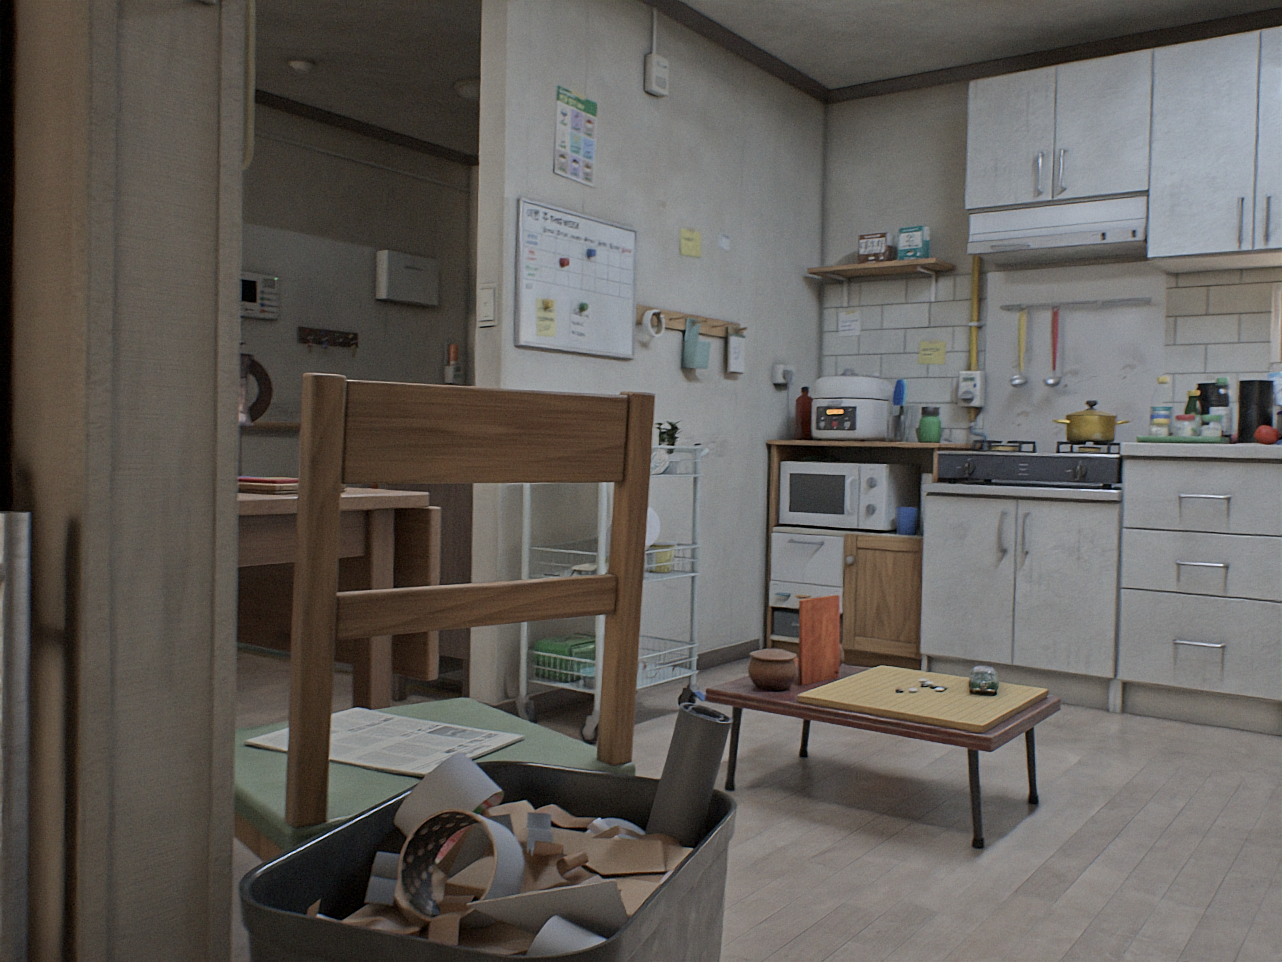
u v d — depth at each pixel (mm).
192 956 873
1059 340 4190
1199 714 3447
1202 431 3494
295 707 1084
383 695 1779
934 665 3939
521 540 3298
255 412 1937
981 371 4364
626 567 1302
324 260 5226
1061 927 1944
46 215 822
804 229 4636
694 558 3360
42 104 824
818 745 3096
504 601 1212
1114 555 3541
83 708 796
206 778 878
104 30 792
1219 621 3368
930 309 4482
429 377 5779
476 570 3267
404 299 5517
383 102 5014
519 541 3291
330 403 1064
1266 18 3777
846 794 2664
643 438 1298
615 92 3590
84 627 794
